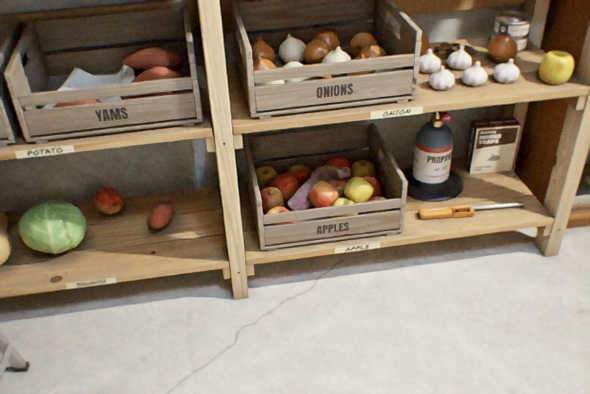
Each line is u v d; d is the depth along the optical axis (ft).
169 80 4.123
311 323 5.013
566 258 5.505
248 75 4.172
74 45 4.847
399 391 4.454
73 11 4.789
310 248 5.104
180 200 5.727
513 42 4.854
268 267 5.574
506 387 4.443
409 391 4.451
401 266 5.511
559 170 5.116
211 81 4.093
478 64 4.591
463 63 4.824
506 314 5.003
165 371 4.686
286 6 4.922
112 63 4.978
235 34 4.783
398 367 4.625
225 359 4.754
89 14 4.820
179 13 4.837
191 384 4.580
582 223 5.813
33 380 4.670
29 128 4.155
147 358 4.794
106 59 4.952
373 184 5.379
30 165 5.574
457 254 5.608
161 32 4.900
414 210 5.474
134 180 5.825
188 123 4.326
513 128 5.614
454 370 4.582
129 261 5.068
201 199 5.726
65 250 5.062
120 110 4.187
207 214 5.537
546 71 4.572
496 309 5.051
